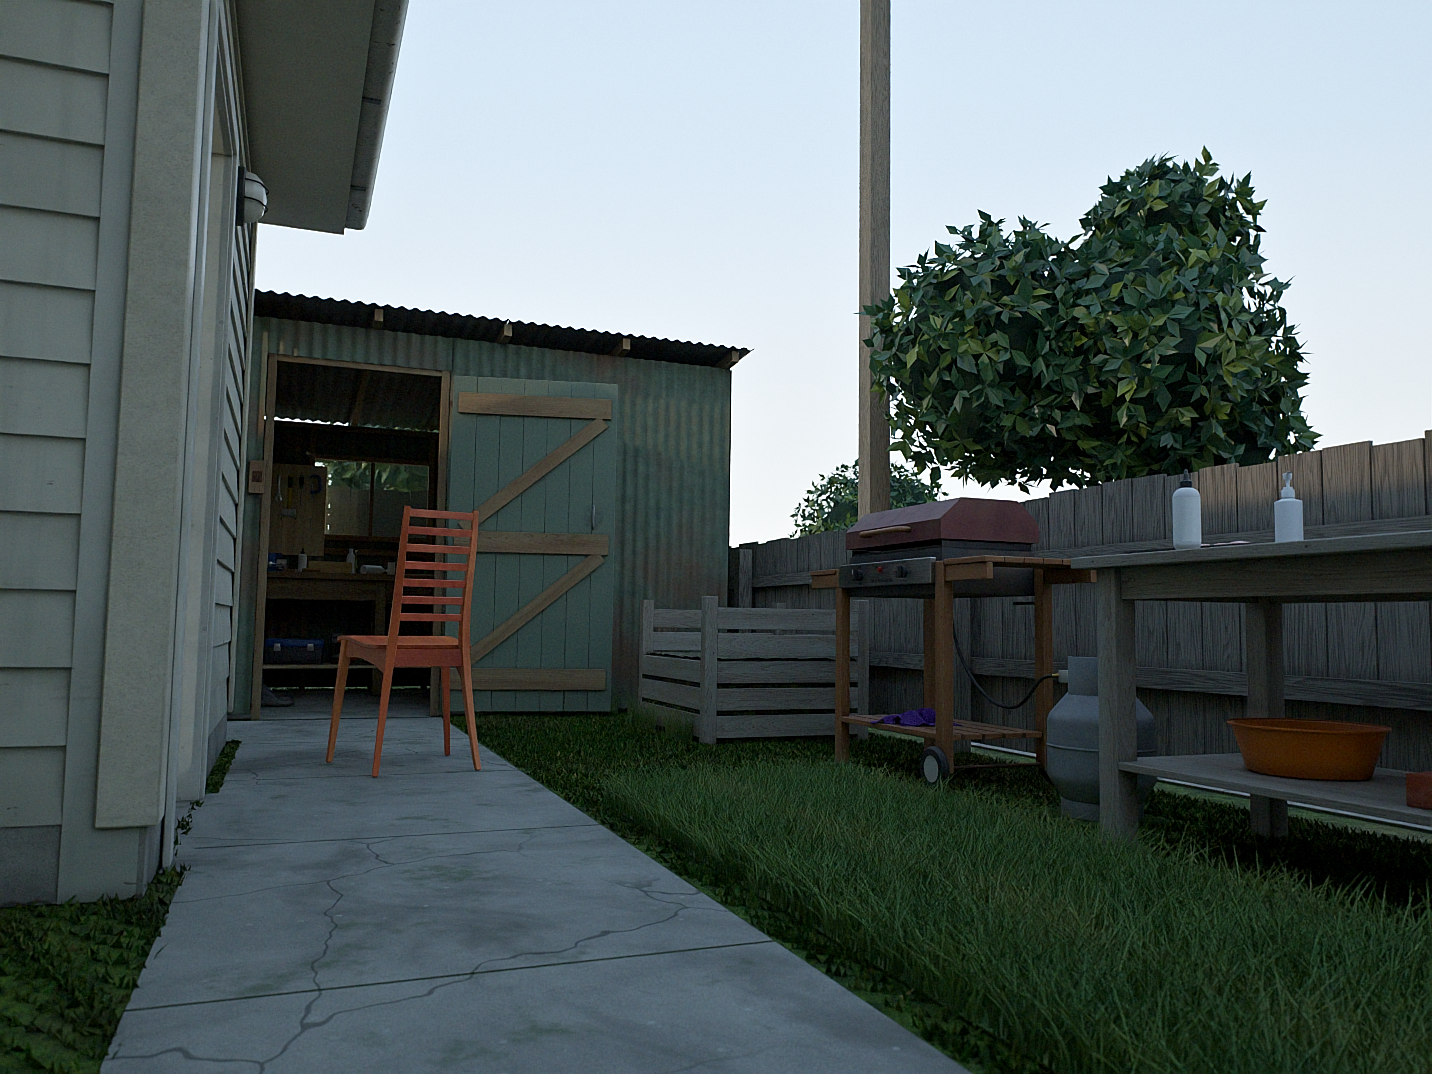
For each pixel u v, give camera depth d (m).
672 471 6.695
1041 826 2.451
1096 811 3.043
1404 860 2.544
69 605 2.062
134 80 2.158
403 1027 1.427
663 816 2.770
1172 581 2.539
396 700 7.170
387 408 8.003
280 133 4.250
